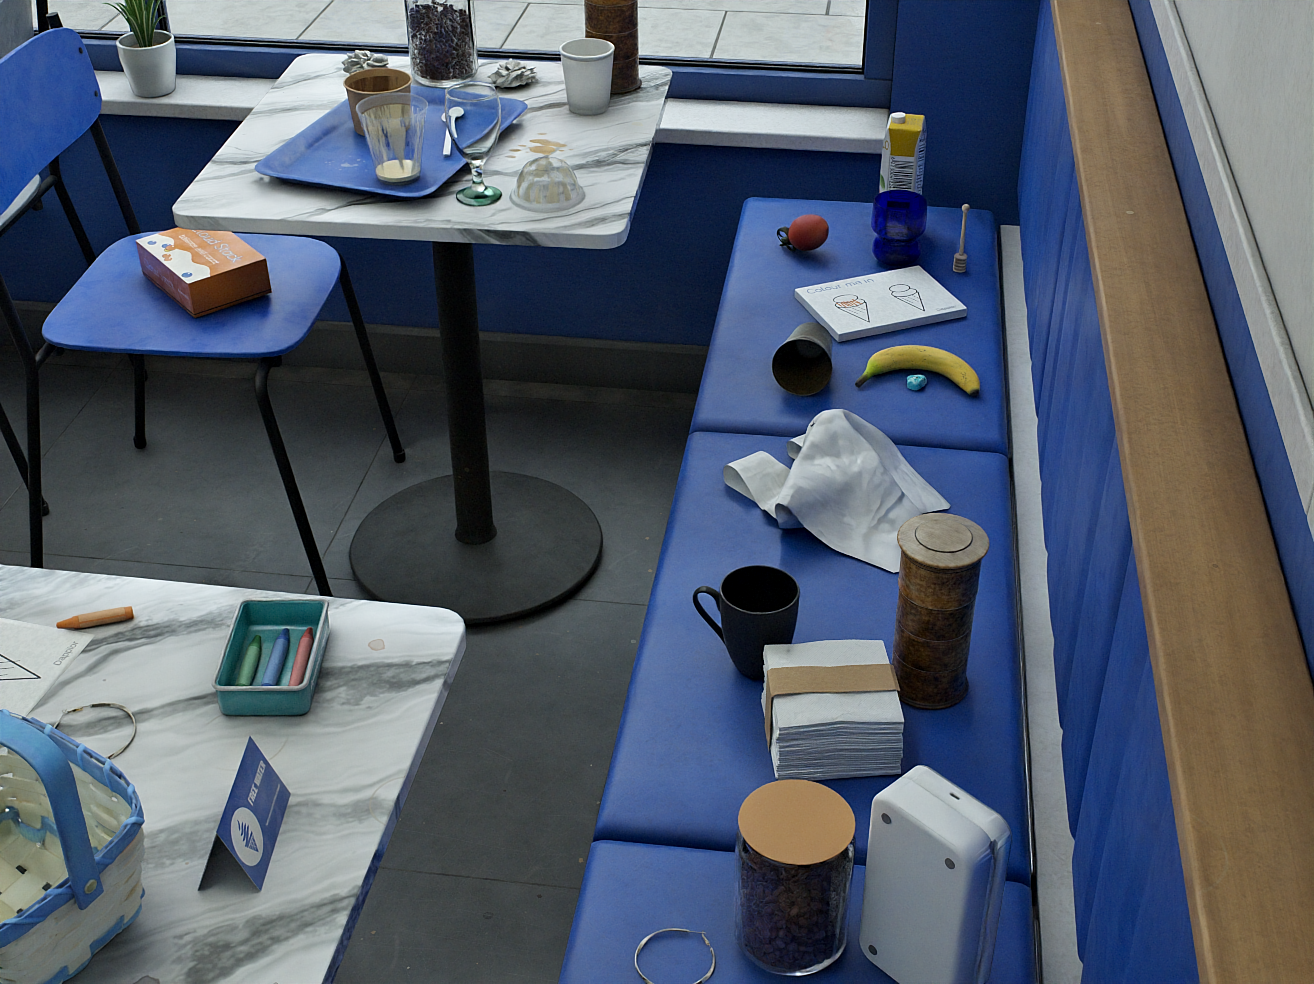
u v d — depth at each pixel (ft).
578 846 7.373
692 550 6.599
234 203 7.190
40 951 3.577
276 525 9.389
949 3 8.971
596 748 7.886
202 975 3.788
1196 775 3.304
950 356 7.620
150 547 9.224
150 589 4.963
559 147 7.670
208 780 4.302
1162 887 3.574
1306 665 3.578
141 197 10.356
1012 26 8.992
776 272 8.553
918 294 8.243
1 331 11.034
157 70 9.769
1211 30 5.279
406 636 4.776
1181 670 3.564
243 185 7.343
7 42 8.908
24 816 4.062
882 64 9.551
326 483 9.732
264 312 8.345
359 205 7.166
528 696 8.191
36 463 8.342
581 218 7.048
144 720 4.491
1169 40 5.850
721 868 5.231
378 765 4.344
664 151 9.686
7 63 8.041
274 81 10.088
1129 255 5.178
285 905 3.956
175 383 10.678
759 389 7.612
